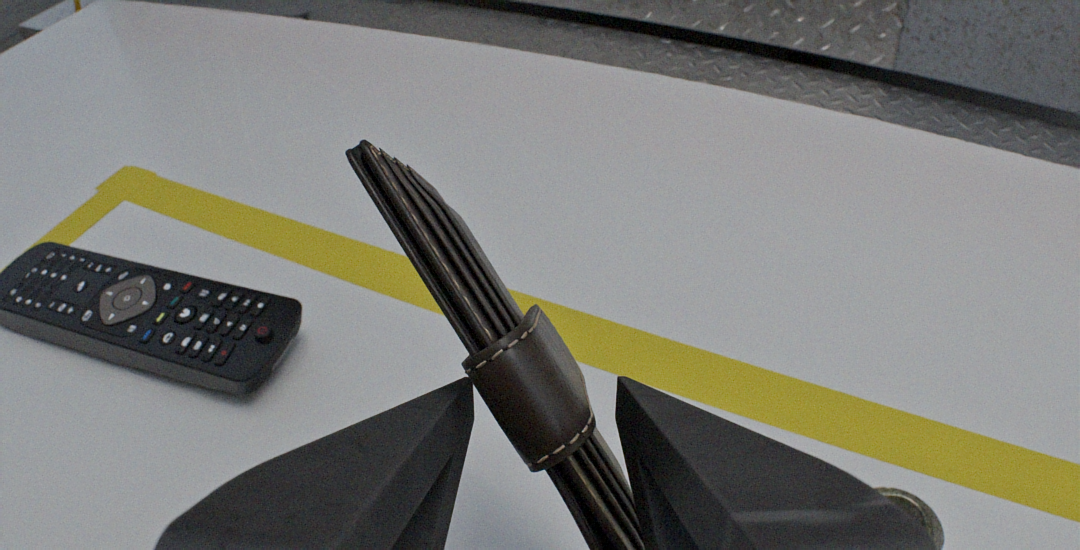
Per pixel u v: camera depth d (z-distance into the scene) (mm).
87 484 274
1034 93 866
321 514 77
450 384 136
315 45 555
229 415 298
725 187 391
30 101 535
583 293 339
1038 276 327
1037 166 392
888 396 285
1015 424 268
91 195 427
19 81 567
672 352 310
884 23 911
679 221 372
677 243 360
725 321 321
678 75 995
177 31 606
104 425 296
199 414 299
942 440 267
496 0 2500
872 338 308
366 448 99
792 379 295
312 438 288
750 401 289
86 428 295
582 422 118
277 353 297
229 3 1324
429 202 144
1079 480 247
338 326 333
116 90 532
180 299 319
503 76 494
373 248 371
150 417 299
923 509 238
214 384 294
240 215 399
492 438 284
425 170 419
